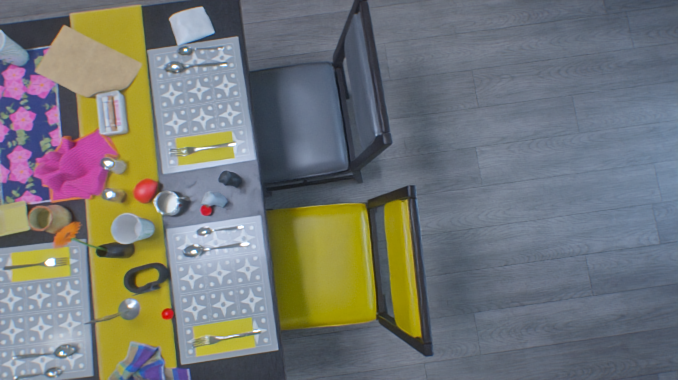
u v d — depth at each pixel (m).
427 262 1.928
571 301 1.912
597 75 2.017
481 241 1.938
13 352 1.154
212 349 1.154
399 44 2.030
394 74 2.015
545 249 1.935
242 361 1.158
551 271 1.925
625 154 1.979
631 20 2.044
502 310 1.907
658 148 1.983
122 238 1.108
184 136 1.215
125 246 1.140
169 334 1.163
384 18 2.042
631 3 2.053
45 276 1.172
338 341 1.892
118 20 1.252
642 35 2.037
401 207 1.146
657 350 1.892
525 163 1.974
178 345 1.162
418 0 2.052
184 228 1.189
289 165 1.504
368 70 1.179
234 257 1.181
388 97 2.004
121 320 1.167
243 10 2.045
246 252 1.183
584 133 1.989
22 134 1.218
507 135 1.987
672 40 2.035
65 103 1.228
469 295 1.914
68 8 2.043
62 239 0.967
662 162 1.976
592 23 2.042
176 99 1.225
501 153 1.978
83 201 1.200
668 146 1.984
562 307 1.909
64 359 1.153
